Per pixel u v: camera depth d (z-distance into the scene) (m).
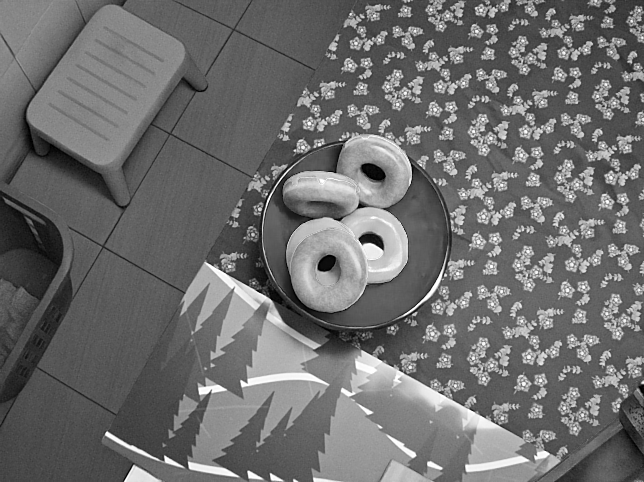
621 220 1.254
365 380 1.194
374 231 1.199
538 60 1.317
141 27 2.074
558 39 1.327
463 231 1.247
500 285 1.228
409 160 1.193
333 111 1.292
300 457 1.167
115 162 1.992
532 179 1.268
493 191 1.263
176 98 2.234
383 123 1.288
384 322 1.140
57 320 2.082
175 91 2.239
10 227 2.038
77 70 2.045
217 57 2.266
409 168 1.181
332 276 1.152
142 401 1.183
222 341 1.205
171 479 1.157
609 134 1.288
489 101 1.299
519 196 1.262
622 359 1.203
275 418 1.180
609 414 1.183
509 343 1.207
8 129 2.048
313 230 1.163
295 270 1.128
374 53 1.316
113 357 2.065
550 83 1.308
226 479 1.158
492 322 1.215
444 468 1.165
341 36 1.323
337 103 1.295
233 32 2.284
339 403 1.185
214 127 2.215
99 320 2.087
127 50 2.058
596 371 1.198
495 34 1.327
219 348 1.203
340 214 1.189
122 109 2.019
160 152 2.197
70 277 2.039
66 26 2.078
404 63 1.313
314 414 1.181
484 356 1.203
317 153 1.199
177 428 1.175
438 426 1.179
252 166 2.190
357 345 1.205
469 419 1.181
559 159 1.277
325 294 1.118
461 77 1.308
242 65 2.260
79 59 2.052
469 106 1.296
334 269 1.155
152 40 2.066
